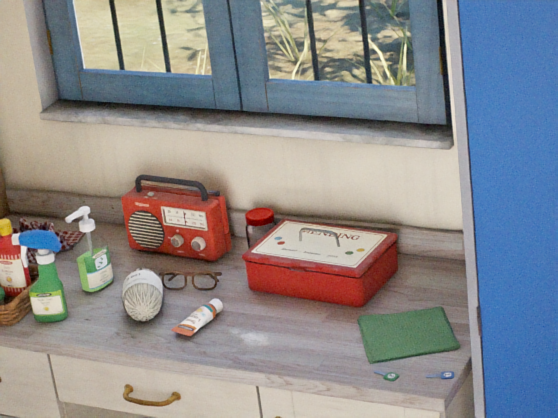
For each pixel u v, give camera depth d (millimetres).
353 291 3182
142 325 3236
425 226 3361
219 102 3496
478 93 2692
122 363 3154
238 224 3541
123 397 3174
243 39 3398
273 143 3434
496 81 2667
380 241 3265
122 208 3663
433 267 3319
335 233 3258
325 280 3205
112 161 3645
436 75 3238
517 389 2924
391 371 2964
